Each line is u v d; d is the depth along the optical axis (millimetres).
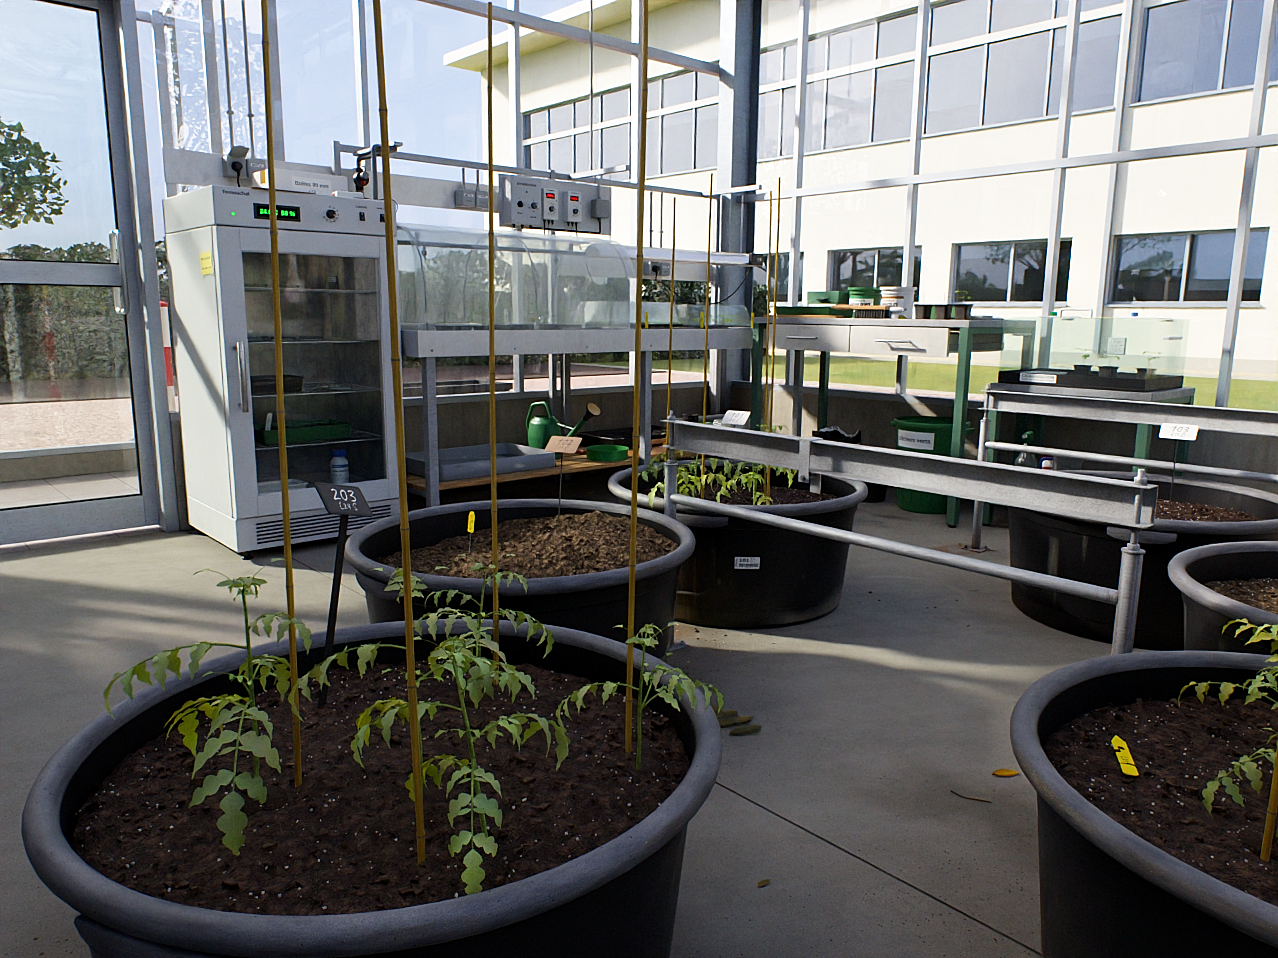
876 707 2132
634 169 5084
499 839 1023
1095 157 3968
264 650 1430
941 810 1692
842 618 2753
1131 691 1429
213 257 3105
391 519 2324
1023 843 1589
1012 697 2196
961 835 1611
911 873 1500
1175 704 1386
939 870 1509
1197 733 1320
